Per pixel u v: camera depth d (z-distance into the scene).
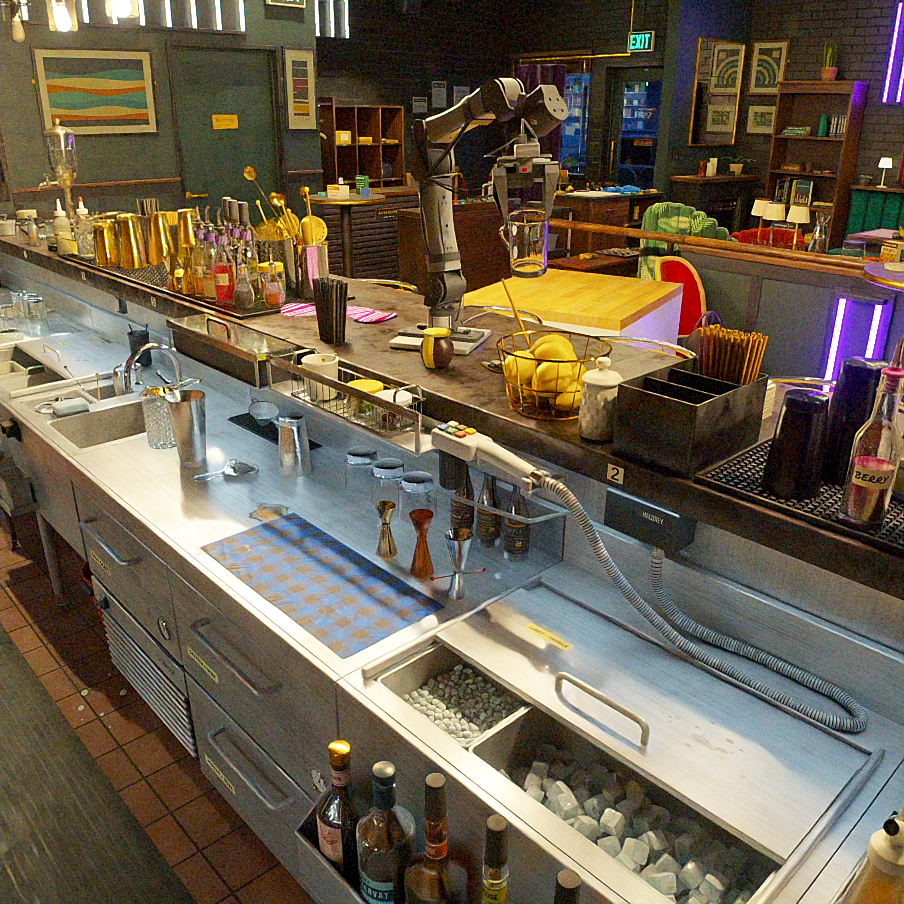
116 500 1.765
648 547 1.388
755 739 1.071
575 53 9.220
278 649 1.330
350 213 5.423
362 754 1.209
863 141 7.305
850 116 7.052
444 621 1.355
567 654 1.244
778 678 1.218
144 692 2.039
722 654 1.273
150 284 2.455
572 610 1.378
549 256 7.280
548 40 9.525
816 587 1.187
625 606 1.399
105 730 2.196
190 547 1.576
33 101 4.999
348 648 1.283
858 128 7.235
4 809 1.925
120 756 2.107
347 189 5.205
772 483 1.112
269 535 1.622
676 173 7.604
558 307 2.860
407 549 1.577
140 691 2.073
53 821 1.895
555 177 1.483
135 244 2.676
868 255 7.108
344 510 1.729
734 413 1.221
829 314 3.654
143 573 1.764
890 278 2.844
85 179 5.361
